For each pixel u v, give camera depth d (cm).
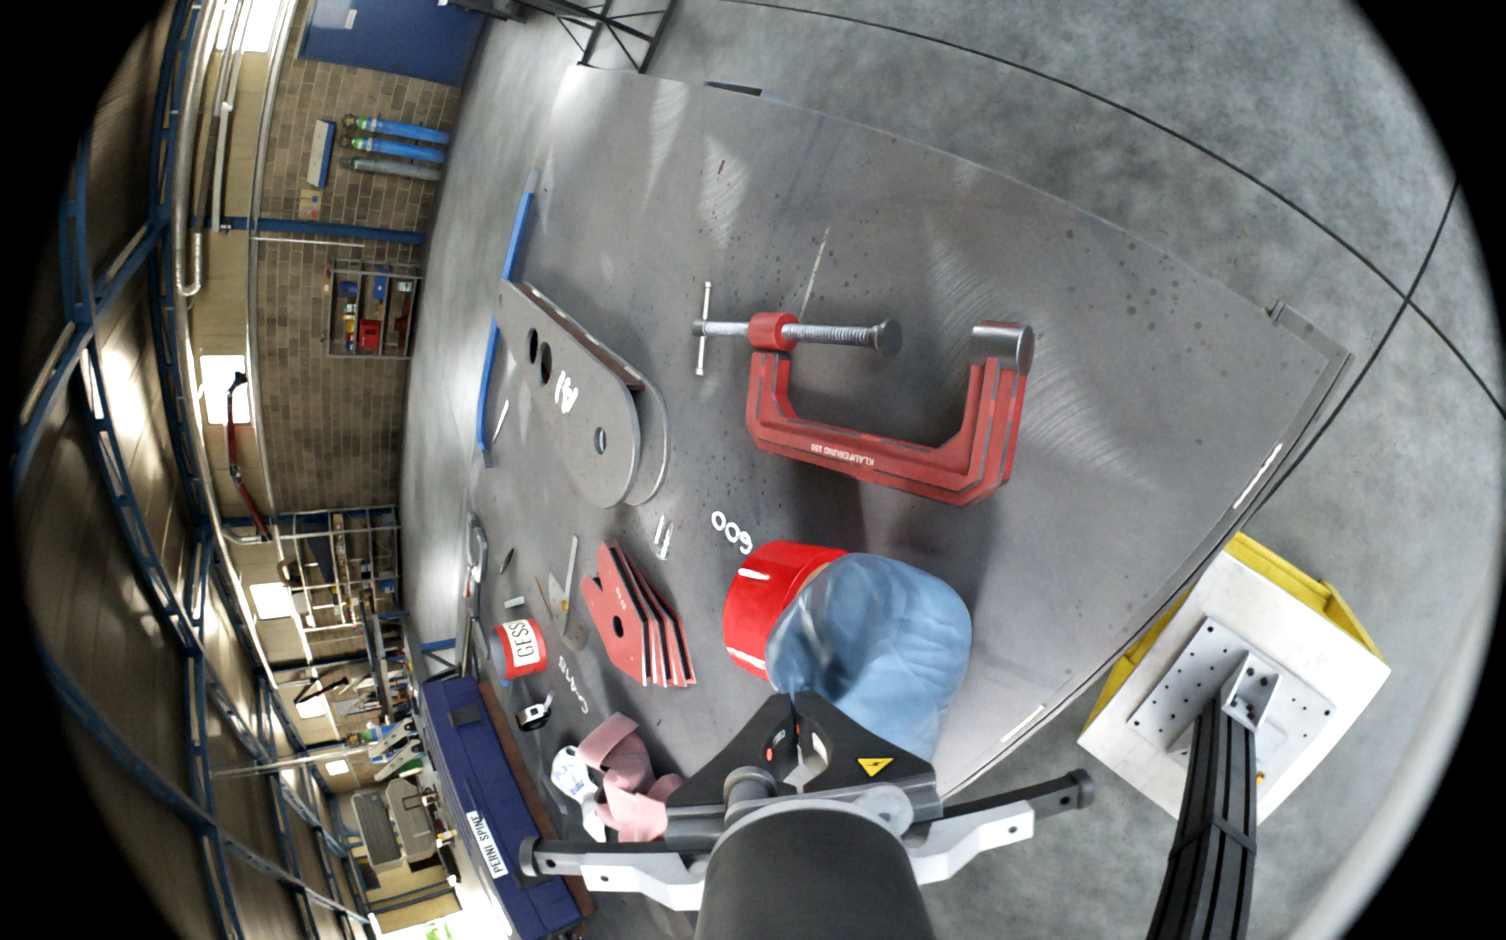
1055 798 12.7
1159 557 23.1
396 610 1163.3
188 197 421.5
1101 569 25.4
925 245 32.3
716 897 9.5
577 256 69.8
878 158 34.3
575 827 86.1
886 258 34.6
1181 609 57.3
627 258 59.5
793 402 41.5
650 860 12.7
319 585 946.2
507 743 107.7
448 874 1320.6
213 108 369.8
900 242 33.7
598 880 12.4
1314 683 42.8
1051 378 27.2
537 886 80.9
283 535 835.3
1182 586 22.5
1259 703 46.7
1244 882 23.9
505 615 102.7
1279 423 18.5
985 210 29.1
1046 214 26.4
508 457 94.1
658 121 54.5
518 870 81.1
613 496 54.1
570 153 72.5
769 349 41.3
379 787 1886.4
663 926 64.7
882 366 35.4
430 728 102.9
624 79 60.5
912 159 32.4
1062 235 25.9
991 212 28.9
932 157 31.3
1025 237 27.5
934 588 25.1
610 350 61.7
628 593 52.8
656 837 55.9
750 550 45.9
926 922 8.5
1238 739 41.9
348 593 1023.5
